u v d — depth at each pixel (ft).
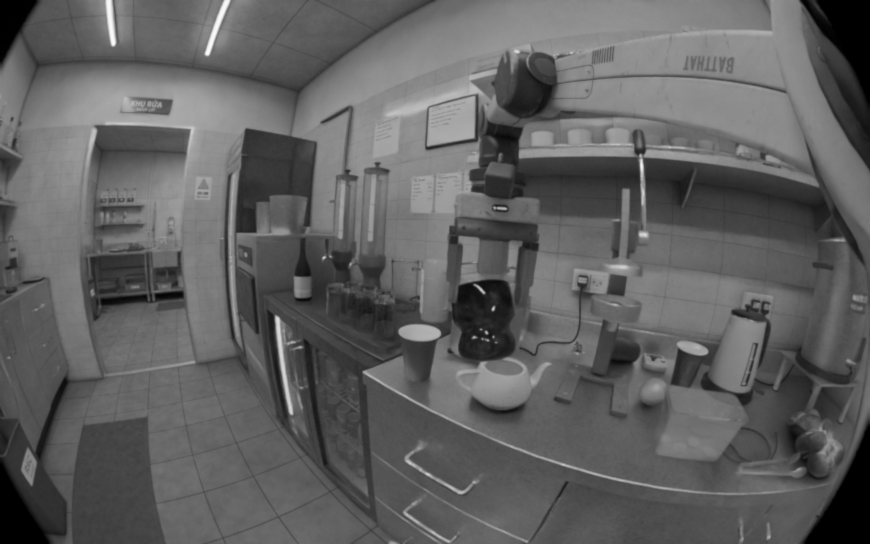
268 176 5.387
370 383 1.921
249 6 2.944
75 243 2.584
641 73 0.257
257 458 3.328
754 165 0.914
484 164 0.939
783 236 1.001
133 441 2.174
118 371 3.725
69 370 2.119
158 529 0.997
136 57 2.619
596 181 2.487
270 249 4.026
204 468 2.603
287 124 7.250
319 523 2.387
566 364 2.150
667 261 2.037
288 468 3.326
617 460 0.929
